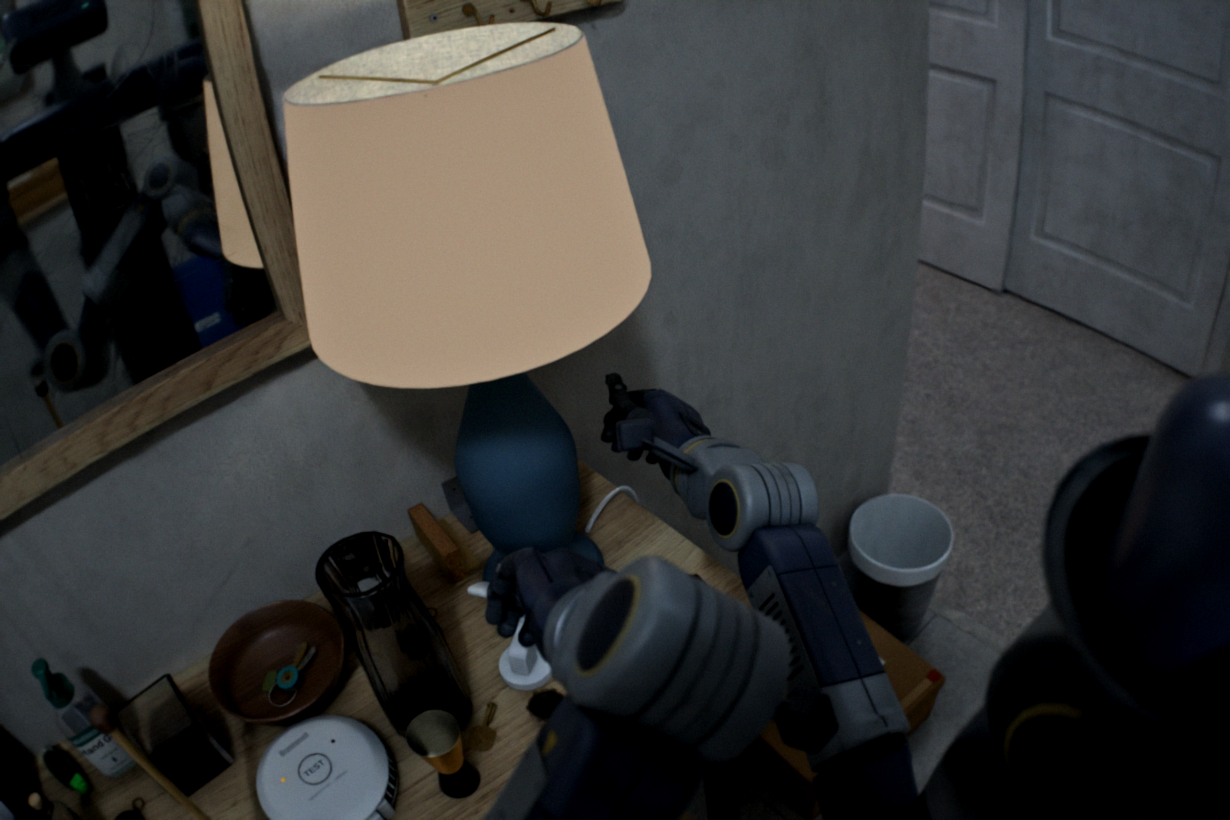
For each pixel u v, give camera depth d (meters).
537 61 0.444
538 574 0.436
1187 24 1.613
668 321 1.012
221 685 0.683
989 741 0.267
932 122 2.559
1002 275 2.629
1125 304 2.290
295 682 0.701
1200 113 1.730
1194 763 0.129
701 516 0.631
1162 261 2.097
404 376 0.506
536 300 0.496
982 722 0.285
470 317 0.486
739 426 1.219
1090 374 2.260
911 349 2.461
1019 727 0.221
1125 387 2.188
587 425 0.997
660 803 0.278
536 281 0.491
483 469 0.669
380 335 0.496
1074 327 2.477
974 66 2.302
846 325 1.305
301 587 0.809
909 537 1.625
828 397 1.365
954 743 0.295
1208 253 1.928
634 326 0.976
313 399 0.730
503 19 0.665
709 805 1.058
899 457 2.068
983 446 2.061
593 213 0.506
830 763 0.466
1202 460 0.159
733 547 0.578
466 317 0.486
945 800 0.315
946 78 2.420
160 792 0.612
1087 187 2.220
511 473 0.666
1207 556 0.149
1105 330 2.402
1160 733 0.157
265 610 0.749
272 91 0.577
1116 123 2.017
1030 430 2.089
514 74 0.436
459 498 0.905
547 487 0.682
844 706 0.470
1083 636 0.186
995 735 0.241
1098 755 0.179
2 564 0.553
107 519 0.624
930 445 2.091
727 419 1.190
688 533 1.254
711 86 0.886
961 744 0.285
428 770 0.641
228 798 0.614
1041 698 0.213
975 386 2.275
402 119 0.426
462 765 0.613
